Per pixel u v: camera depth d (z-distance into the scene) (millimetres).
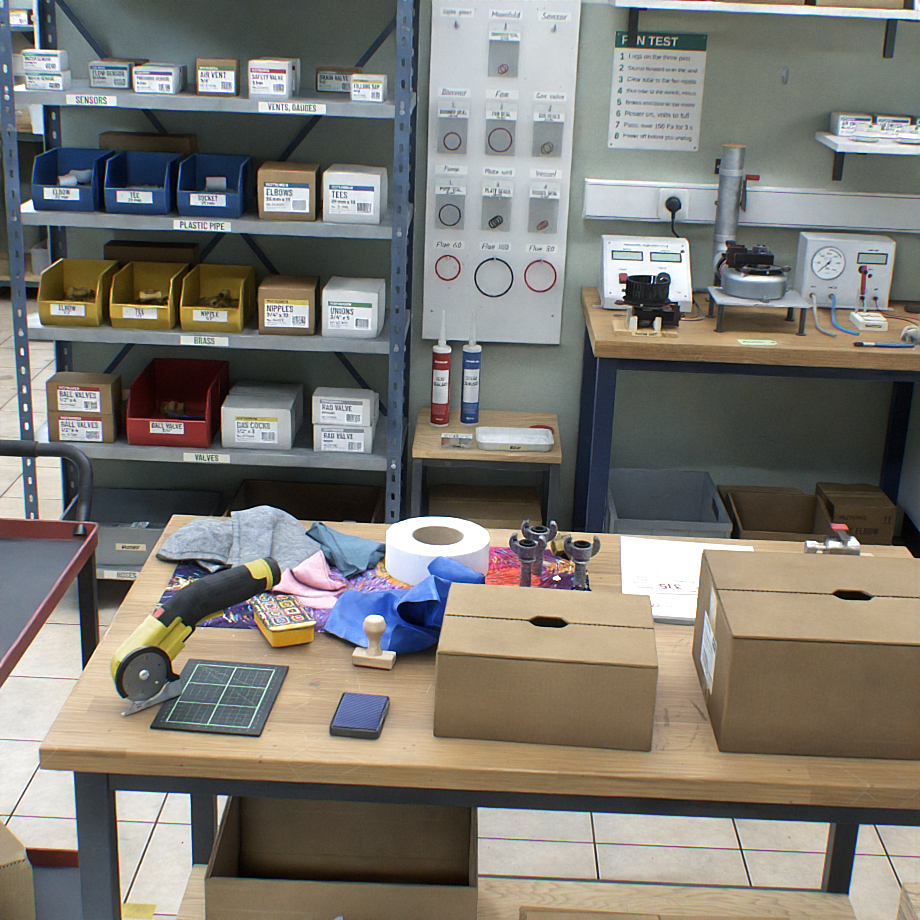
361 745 1724
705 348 3437
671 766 1705
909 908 2603
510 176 3880
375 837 2443
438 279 3975
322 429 3777
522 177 3880
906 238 3940
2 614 2060
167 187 3591
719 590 1807
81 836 1763
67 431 3788
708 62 3803
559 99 3812
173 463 4200
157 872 2837
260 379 4112
